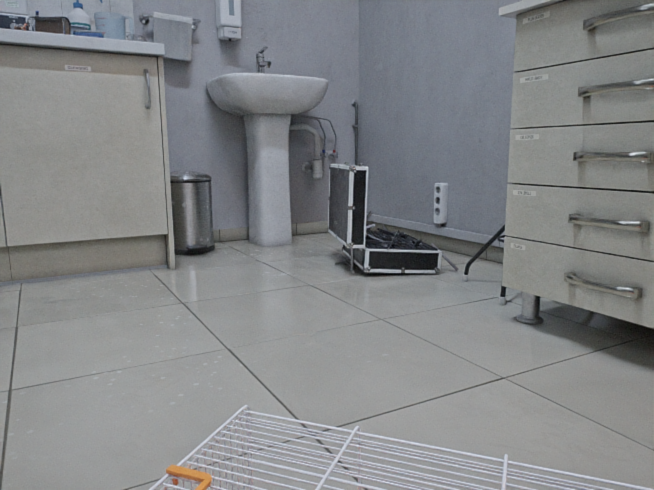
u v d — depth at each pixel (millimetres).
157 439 885
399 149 2816
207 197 2509
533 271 1373
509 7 1334
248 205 2811
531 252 1373
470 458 824
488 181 2280
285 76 2439
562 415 956
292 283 1926
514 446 857
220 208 2814
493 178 2253
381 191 3000
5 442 883
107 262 2094
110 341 1346
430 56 2534
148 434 901
